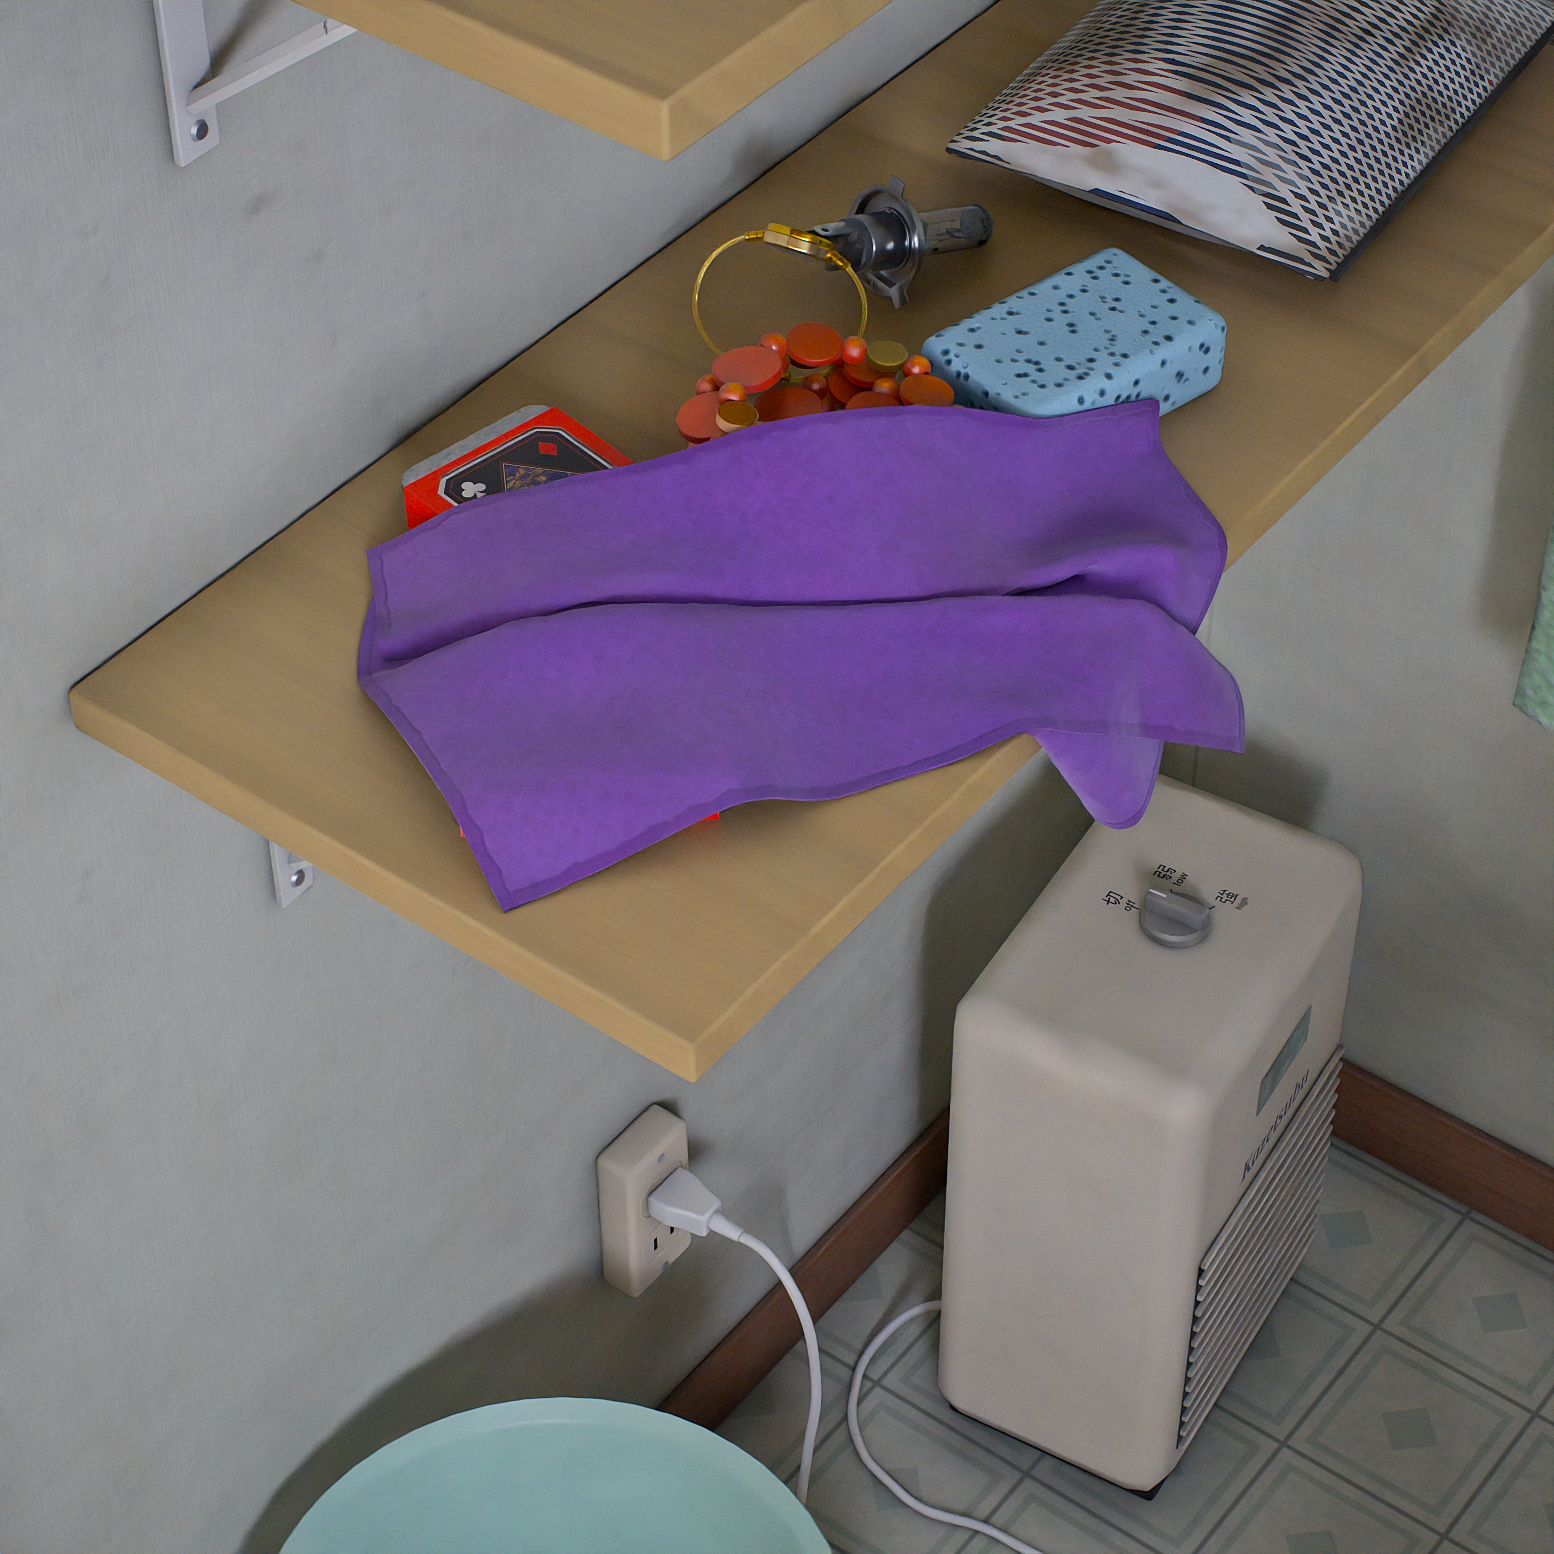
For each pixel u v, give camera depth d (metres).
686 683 1.202
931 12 1.517
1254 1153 1.805
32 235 1.124
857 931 1.850
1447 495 1.784
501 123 1.301
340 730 1.216
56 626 1.216
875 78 1.502
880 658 1.232
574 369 1.362
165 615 1.263
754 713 1.198
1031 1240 1.809
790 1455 1.947
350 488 1.311
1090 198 1.424
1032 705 1.216
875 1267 2.041
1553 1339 2.003
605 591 1.231
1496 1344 2.000
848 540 1.249
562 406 1.346
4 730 1.217
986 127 1.438
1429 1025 2.014
